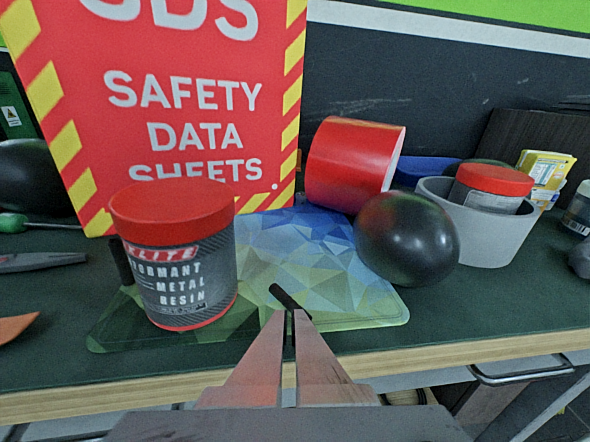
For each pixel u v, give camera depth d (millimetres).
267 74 274
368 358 179
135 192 160
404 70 544
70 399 149
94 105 219
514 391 724
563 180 421
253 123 292
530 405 456
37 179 258
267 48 262
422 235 185
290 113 307
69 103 211
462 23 517
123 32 207
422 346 186
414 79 556
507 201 269
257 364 102
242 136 293
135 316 186
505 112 586
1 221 258
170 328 173
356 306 211
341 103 557
